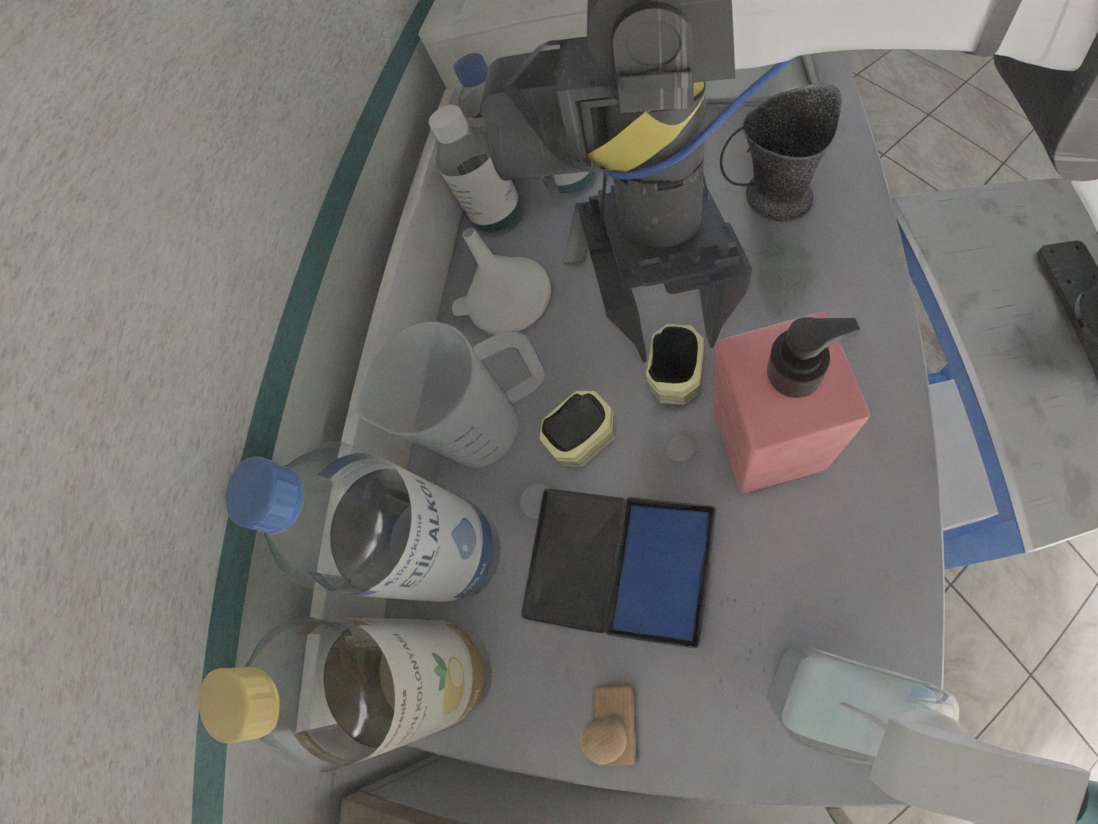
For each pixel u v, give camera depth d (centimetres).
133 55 21.9
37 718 18.0
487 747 39.8
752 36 19.0
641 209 31.0
